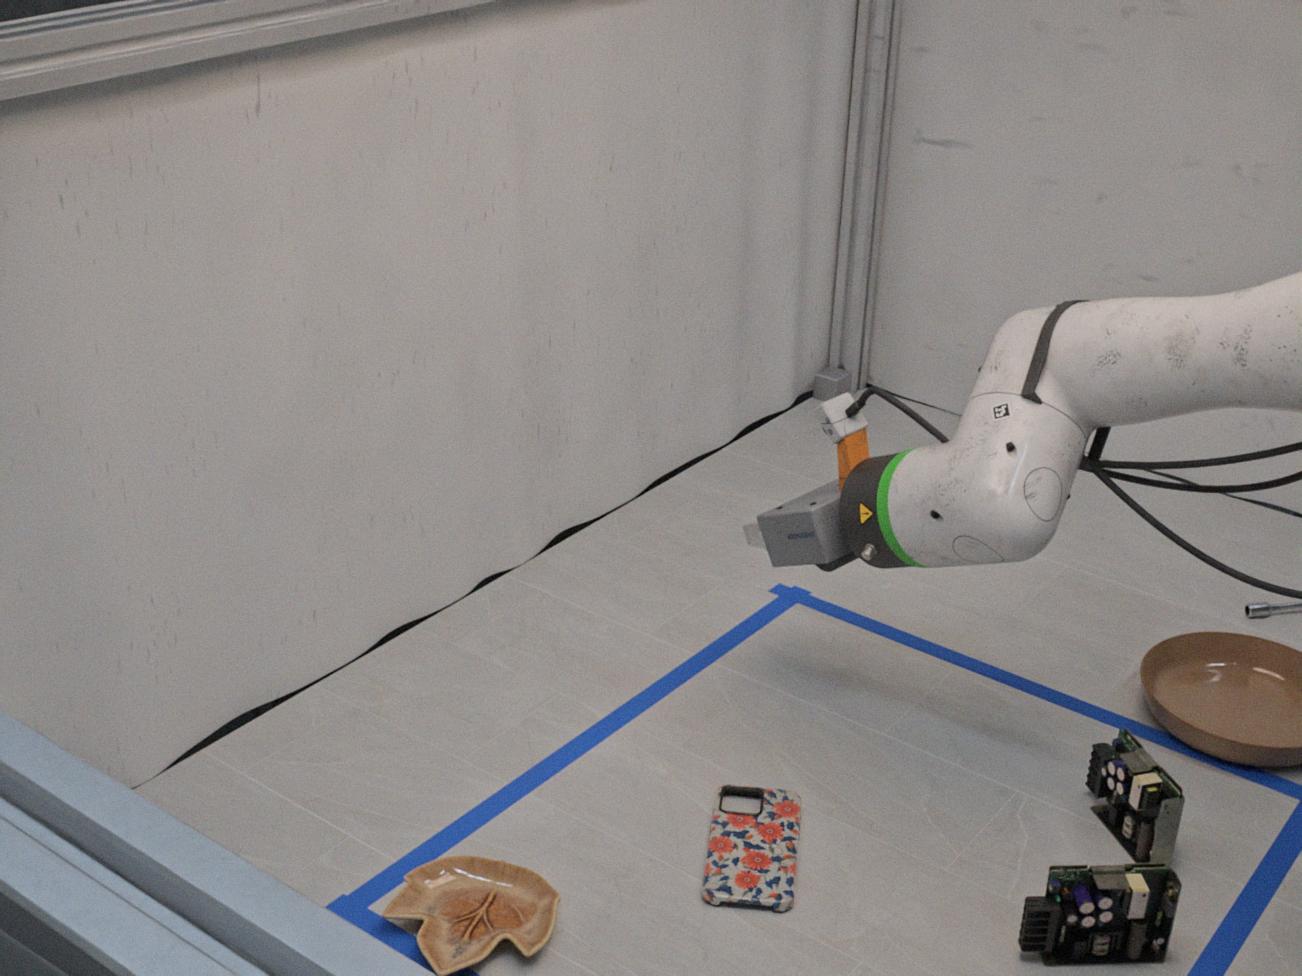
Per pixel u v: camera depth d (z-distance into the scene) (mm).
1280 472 1991
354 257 1488
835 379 2225
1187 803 1471
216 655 1500
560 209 1712
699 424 2061
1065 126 2000
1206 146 1902
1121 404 1299
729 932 1305
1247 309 1206
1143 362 1269
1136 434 2076
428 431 1632
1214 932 1320
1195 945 1306
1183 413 1289
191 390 1381
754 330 2112
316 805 1432
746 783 1479
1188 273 1968
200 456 1411
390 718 1552
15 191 1185
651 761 1505
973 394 1368
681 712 1576
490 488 1751
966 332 2172
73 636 1351
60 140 1204
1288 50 1807
